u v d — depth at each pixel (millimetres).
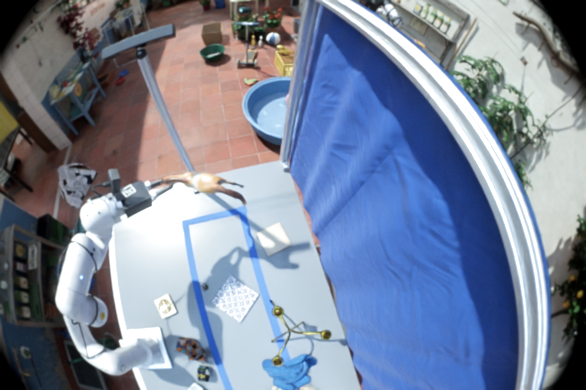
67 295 243
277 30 2854
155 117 2027
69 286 255
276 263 787
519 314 94
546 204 931
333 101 460
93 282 1272
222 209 846
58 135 1530
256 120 2105
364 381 606
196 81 2315
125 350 420
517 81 925
